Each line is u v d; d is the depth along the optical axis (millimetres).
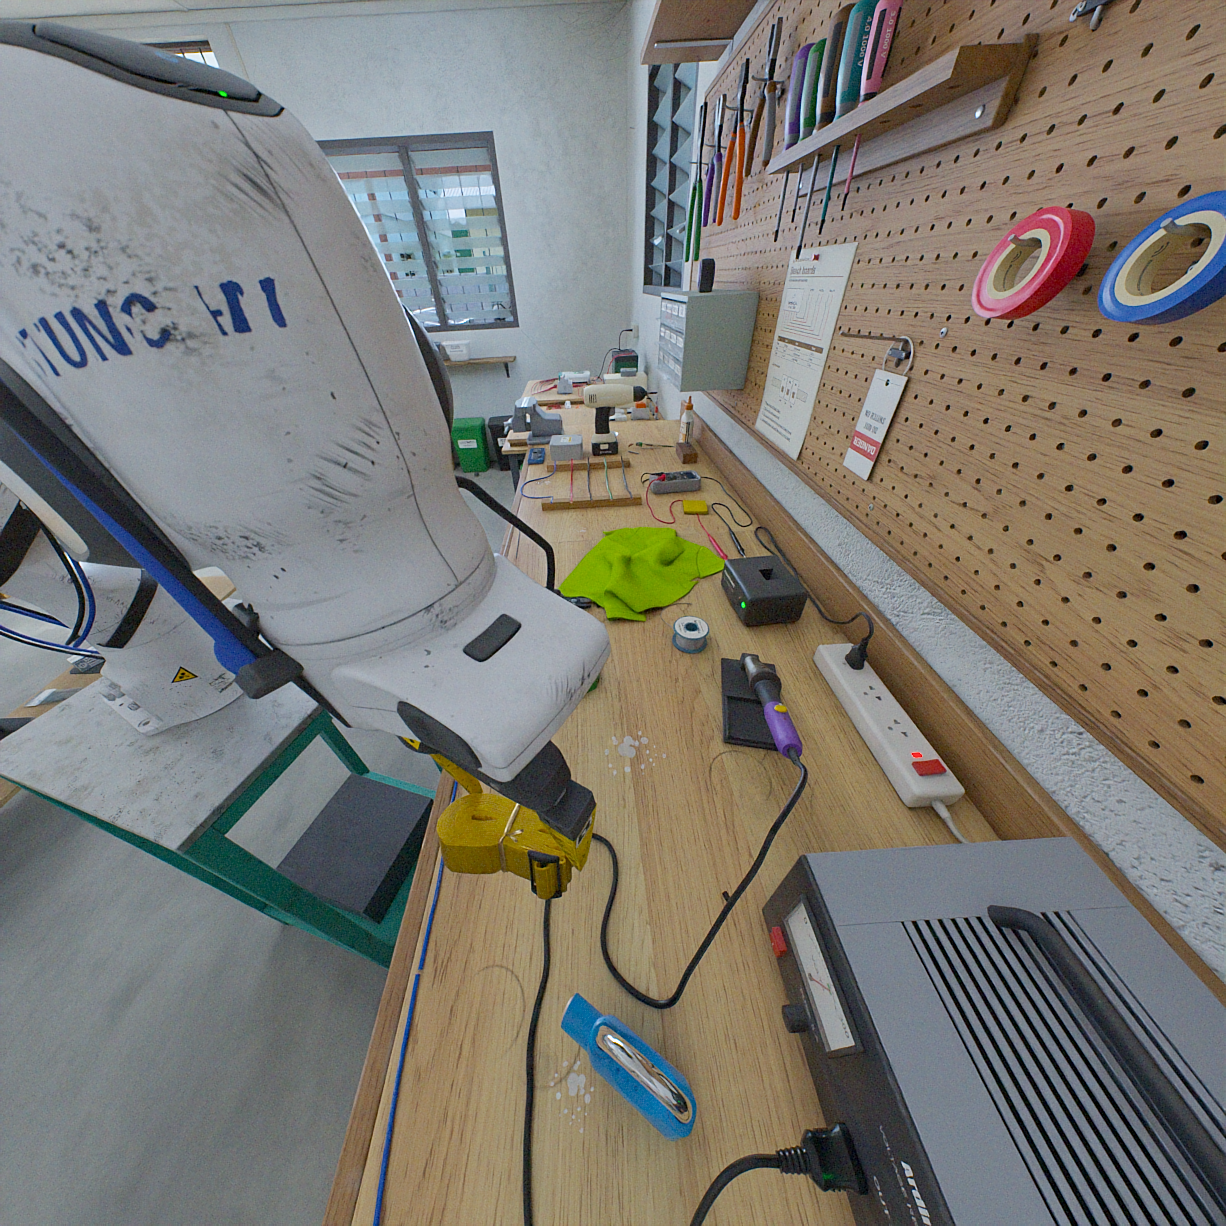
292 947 1050
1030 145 333
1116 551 295
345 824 1044
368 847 998
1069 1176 205
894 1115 199
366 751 1487
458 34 2326
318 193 92
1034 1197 175
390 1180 263
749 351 898
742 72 791
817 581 693
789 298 719
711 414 1264
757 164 810
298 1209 749
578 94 2483
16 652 2005
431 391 128
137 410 86
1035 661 354
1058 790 363
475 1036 311
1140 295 248
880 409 512
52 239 71
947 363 421
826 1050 254
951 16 393
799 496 773
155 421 87
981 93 358
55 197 69
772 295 782
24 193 68
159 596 543
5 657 1979
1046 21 317
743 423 954
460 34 2327
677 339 938
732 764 473
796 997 300
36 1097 870
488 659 134
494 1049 306
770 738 491
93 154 69
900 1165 197
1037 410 340
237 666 124
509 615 149
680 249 1827
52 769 555
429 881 394
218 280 80
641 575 773
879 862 274
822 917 256
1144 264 247
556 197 2761
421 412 120
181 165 74
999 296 322
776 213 749
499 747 117
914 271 454
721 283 1046
